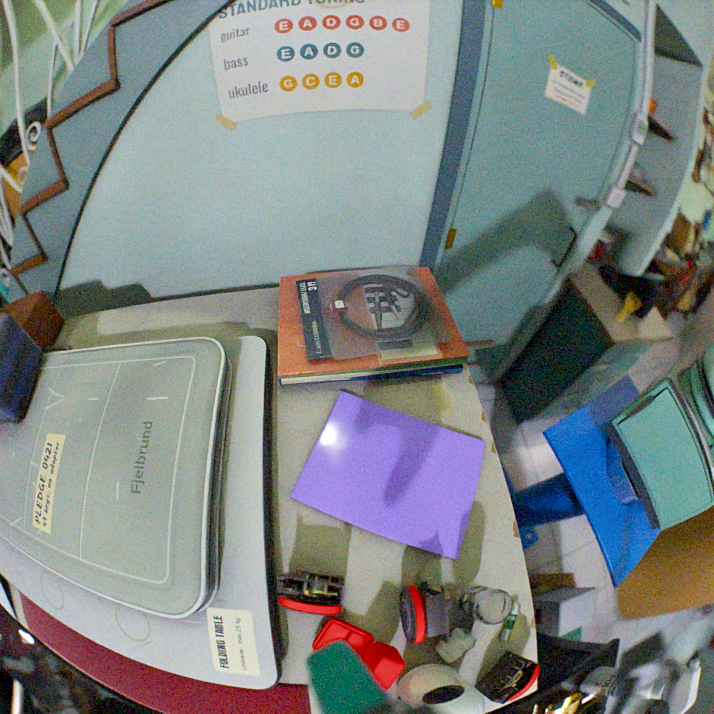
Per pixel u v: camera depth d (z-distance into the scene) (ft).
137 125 1.332
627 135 1.421
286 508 1.130
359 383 1.501
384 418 1.350
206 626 0.709
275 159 1.801
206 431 1.035
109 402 1.071
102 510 0.796
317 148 1.776
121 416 1.037
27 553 0.566
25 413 0.978
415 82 1.407
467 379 1.522
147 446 0.970
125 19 0.502
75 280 2.231
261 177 1.898
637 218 2.676
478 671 0.672
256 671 0.619
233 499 1.018
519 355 4.433
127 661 0.553
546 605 1.945
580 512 1.703
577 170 1.869
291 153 1.782
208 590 0.738
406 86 1.434
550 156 1.800
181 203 1.934
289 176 1.926
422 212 2.288
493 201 2.200
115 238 2.017
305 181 1.977
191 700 0.508
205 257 2.395
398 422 1.339
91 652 0.489
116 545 0.729
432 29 1.069
